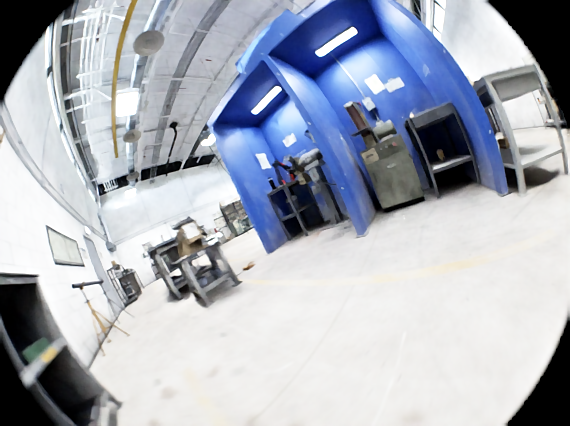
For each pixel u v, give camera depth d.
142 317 1.883
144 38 1.135
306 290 1.111
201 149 9.058
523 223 0.259
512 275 0.210
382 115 1.786
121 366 0.685
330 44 1.356
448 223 0.842
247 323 0.994
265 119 2.991
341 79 1.871
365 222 1.647
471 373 0.126
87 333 0.945
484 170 0.755
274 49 1.275
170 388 0.502
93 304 1.566
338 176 1.490
